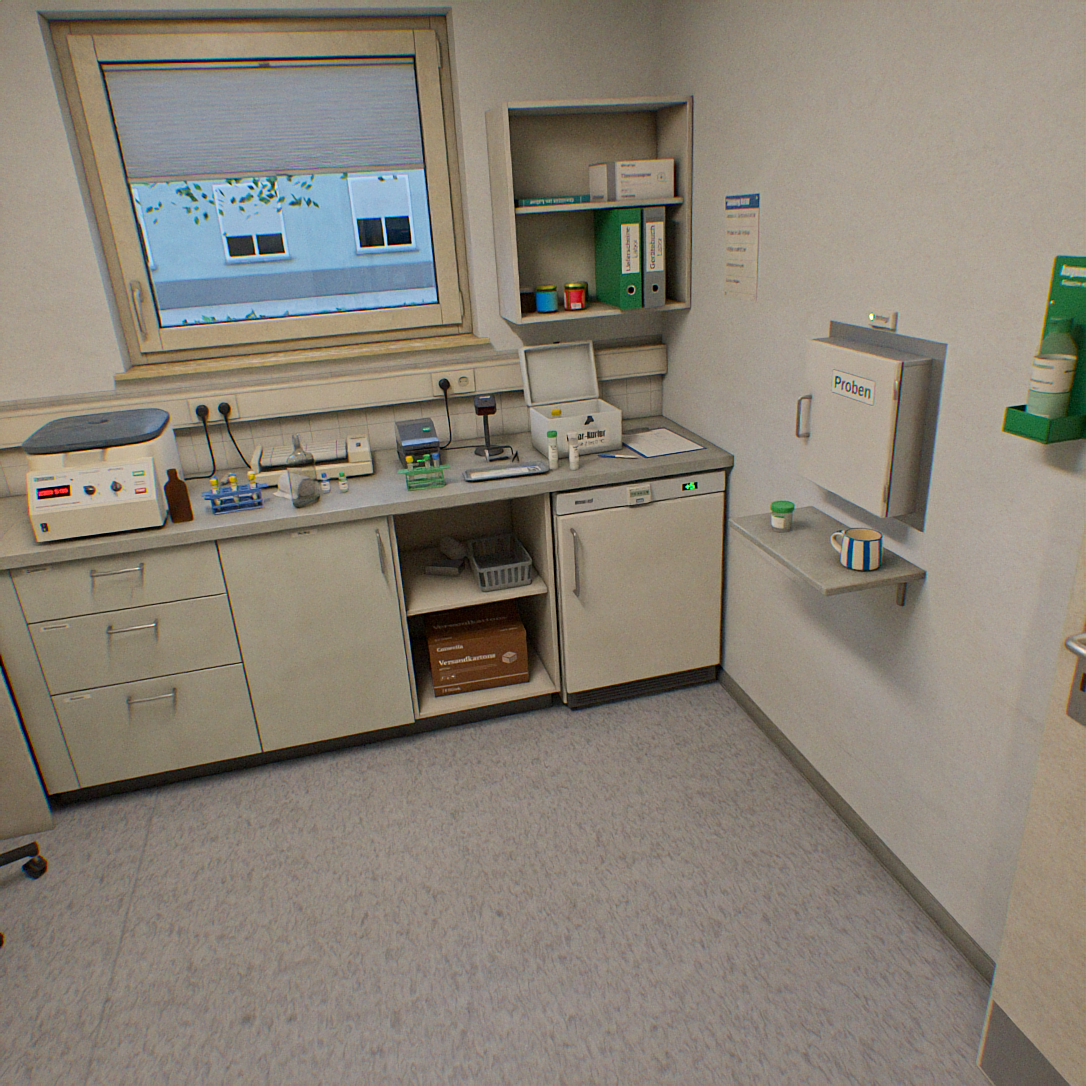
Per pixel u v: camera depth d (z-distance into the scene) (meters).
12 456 2.758
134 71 2.579
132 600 2.436
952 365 1.739
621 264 2.765
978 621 1.777
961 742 1.887
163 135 2.654
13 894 2.339
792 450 2.403
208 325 2.870
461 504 2.573
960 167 1.638
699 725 2.891
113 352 2.733
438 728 2.954
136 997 2.005
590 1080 1.753
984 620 1.759
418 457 2.763
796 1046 1.796
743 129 2.401
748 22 2.292
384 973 2.028
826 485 2.096
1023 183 1.501
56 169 2.518
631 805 2.533
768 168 2.304
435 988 1.981
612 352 3.109
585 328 3.114
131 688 2.529
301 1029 1.901
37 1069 1.848
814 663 2.462
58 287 2.628
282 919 2.201
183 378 2.816
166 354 2.886
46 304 2.636
